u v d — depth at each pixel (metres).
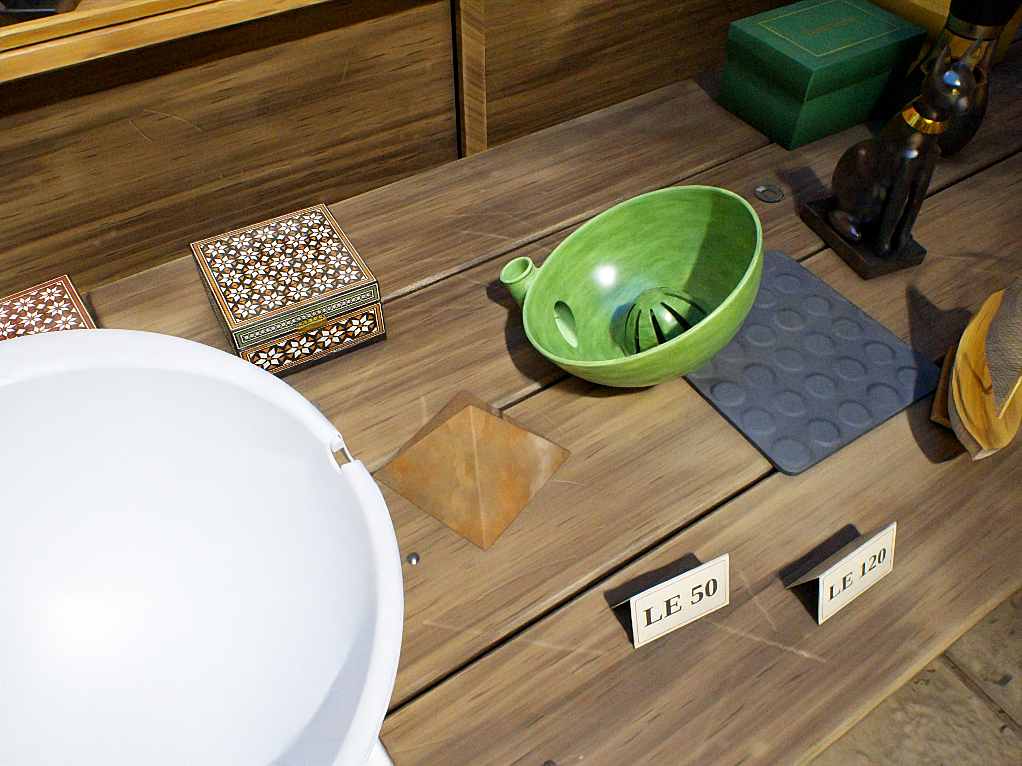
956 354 0.521
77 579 0.402
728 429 0.520
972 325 0.537
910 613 0.436
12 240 0.621
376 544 0.312
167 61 0.601
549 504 0.481
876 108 0.766
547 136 0.749
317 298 0.518
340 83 0.692
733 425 0.520
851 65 0.696
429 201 0.680
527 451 0.482
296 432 0.359
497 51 0.762
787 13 0.744
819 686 0.409
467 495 0.461
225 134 0.663
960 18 0.649
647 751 0.388
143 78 0.599
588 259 0.575
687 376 0.545
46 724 0.377
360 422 0.521
